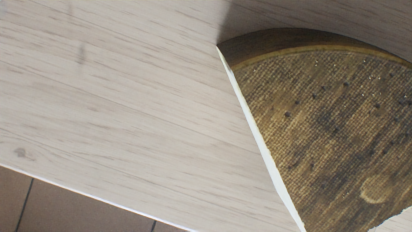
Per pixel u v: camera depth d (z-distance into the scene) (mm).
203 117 367
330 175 272
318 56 261
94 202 1331
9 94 360
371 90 265
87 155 370
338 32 359
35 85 360
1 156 368
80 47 356
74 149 369
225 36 358
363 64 262
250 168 375
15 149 367
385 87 265
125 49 357
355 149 270
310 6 356
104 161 371
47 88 360
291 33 303
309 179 272
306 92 264
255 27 357
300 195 274
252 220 382
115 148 369
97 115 365
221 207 379
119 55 358
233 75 262
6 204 1325
